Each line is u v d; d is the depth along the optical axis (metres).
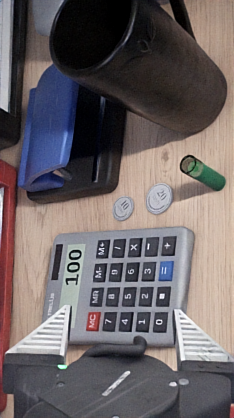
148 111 0.733
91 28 0.737
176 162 0.792
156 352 0.747
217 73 0.761
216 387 0.532
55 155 0.786
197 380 0.536
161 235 0.762
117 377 0.419
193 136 0.788
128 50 0.663
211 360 0.574
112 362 0.431
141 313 0.747
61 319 0.619
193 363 0.562
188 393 0.524
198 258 0.748
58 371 0.540
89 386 0.413
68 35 0.723
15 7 0.991
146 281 0.757
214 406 0.519
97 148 0.830
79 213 0.847
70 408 0.398
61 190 0.848
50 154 0.793
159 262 0.755
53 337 0.589
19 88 0.942
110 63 0.664
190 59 0.718
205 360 0.574
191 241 0.750
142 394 0.406
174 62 0.702
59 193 0.849
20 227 0.892
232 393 0.560
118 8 0.732
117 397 0.404
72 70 0.683
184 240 0.747
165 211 0.784
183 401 0.516
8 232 0.884
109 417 0.391
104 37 0.749
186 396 0.521
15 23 0.983
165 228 0.761
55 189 0.854
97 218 0.831
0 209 0.909
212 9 0.817
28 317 0.850
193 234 0.754
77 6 0.718
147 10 0.671
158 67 0.691
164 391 0.408
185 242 0.746
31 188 0.858
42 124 0.820
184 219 0.768
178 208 0.776
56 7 0.865
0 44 0.979
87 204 0.844
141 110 0.732
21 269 0.874
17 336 0.852
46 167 0.795
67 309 0.630
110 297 0.771
